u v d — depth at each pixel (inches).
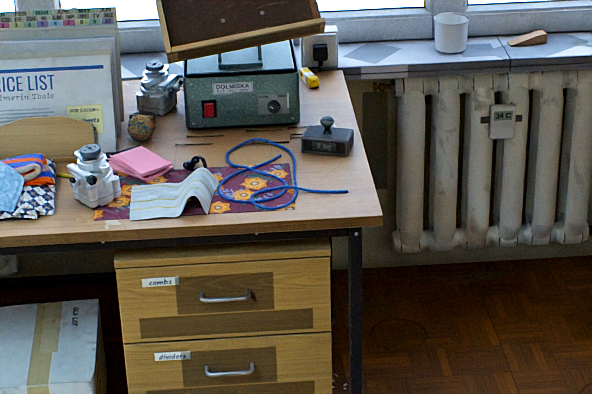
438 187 136.46
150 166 105.03
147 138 111.54
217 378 106.41
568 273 144.87
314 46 123.89
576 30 133.70
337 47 125.30
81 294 143.41
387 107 137.91
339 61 127.83
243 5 112.34
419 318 137.28
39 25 114.19
